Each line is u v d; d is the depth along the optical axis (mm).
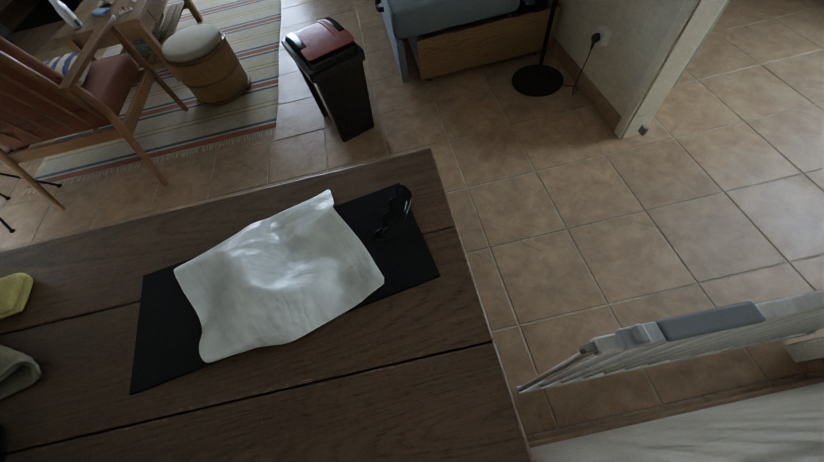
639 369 1058
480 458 303
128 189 1856
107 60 1784
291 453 326
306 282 391
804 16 1818
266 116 2023
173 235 496
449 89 1918
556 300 1207
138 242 498
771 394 901
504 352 1140
